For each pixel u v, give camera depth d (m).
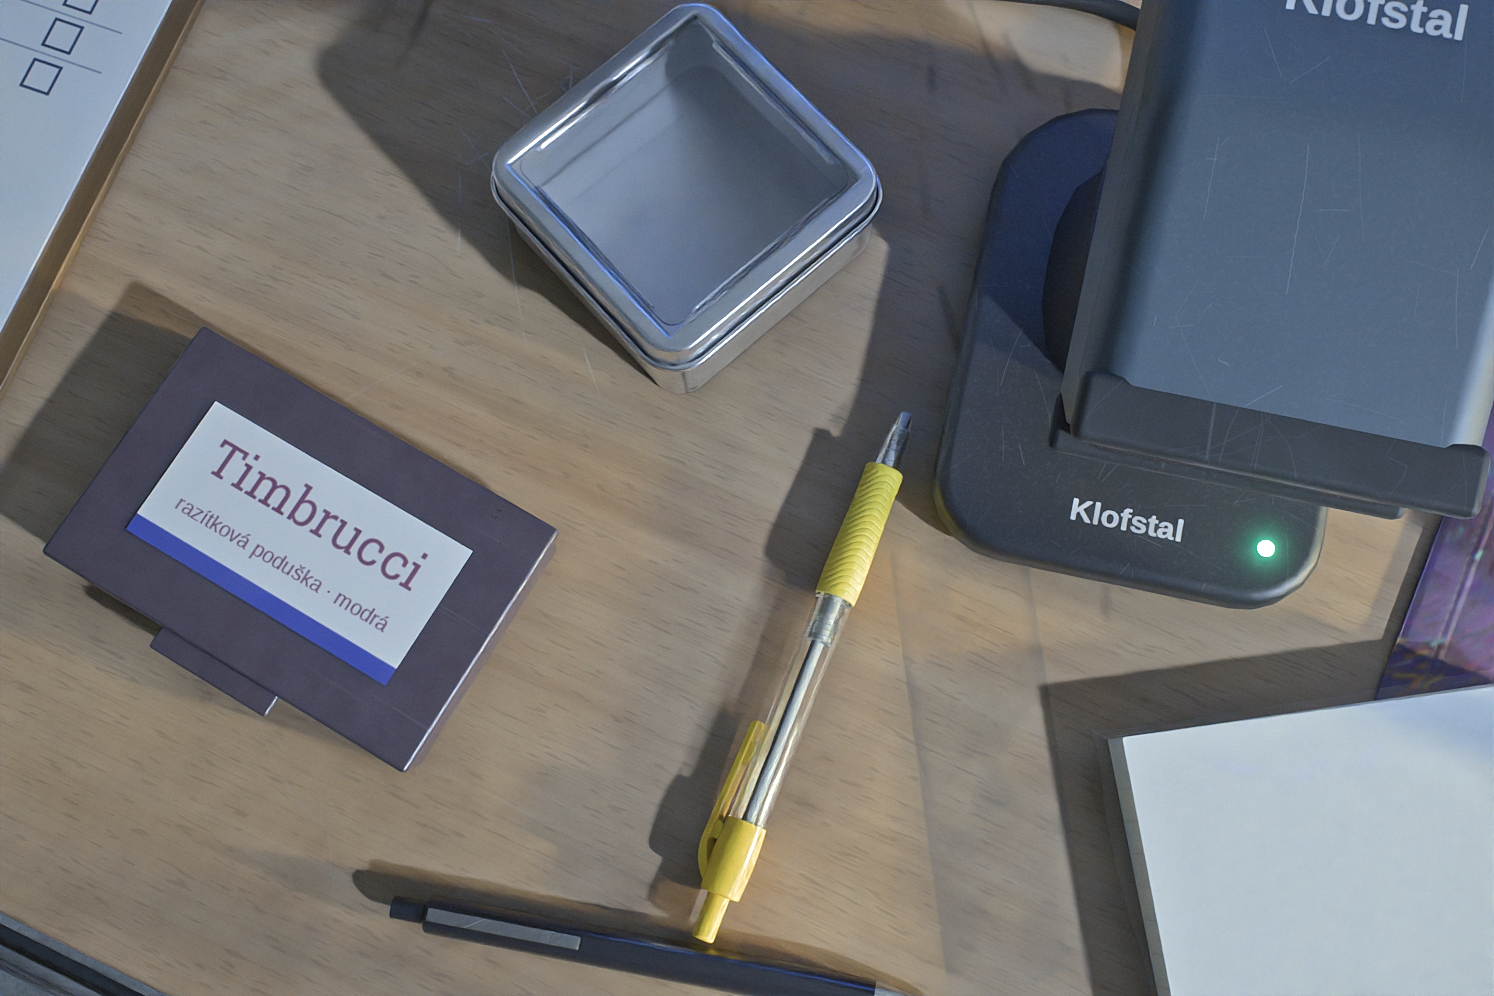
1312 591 0.441
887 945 0.421
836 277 0.466
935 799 0.430
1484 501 0.444
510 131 0.480
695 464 0.454
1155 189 0.271
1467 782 0.415
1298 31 0.270
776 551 0.447
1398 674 0.433
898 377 0.459
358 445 0.441
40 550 0.451
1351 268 0.269
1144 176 0.272
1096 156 0.456
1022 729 0.434
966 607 0.442
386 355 0.463
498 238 0.471
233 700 0.440
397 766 0.419
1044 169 0.456
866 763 0.433
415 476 0.438
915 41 0.484
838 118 0.478
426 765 0.435
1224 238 0.270
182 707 0.440
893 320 0.463
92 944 0.425
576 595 0.445
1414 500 0.271
